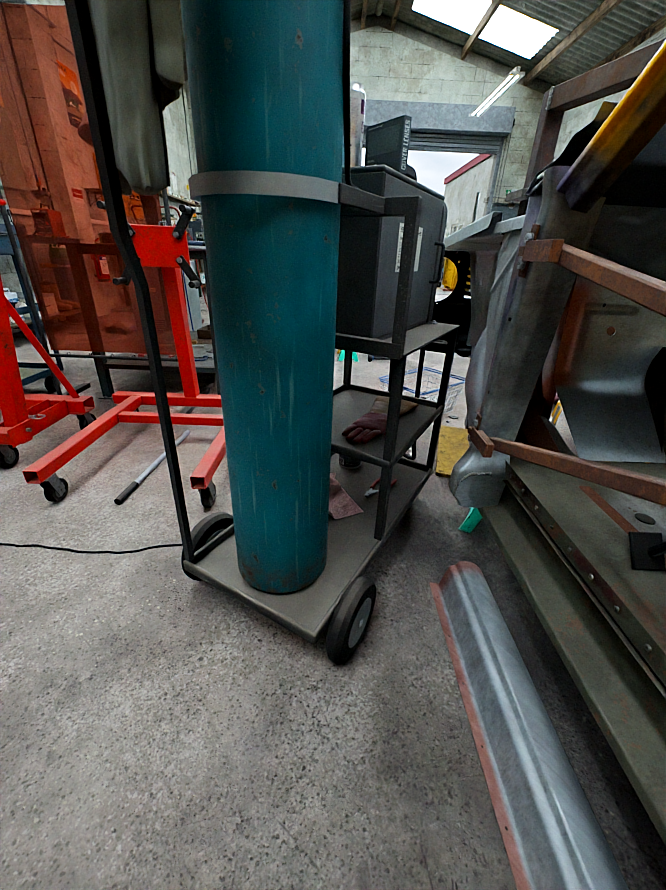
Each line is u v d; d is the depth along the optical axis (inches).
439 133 325.80
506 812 25.78
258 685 32.79
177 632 37.00
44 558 44.95
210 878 22.63
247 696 31.94
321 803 25.92
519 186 344.65
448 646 36.53
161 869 22.88
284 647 36.03
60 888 22.05
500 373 31.07
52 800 25.51
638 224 33.75
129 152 15.95
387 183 29.06
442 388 50.22
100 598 40.19
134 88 14.71
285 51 18.40
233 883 22.49
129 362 91.09
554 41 264.01
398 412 34.62
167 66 14.49
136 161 15.97
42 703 30.84
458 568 41.72
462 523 53.84
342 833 24.62
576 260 21.69
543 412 48.82
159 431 77.00
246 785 26.63
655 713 19.75
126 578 42.74
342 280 33.28
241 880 22.61
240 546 34.36
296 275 23.09
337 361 132.77
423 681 33.66
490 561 47.42
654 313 43.01
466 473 35.50
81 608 39.00
